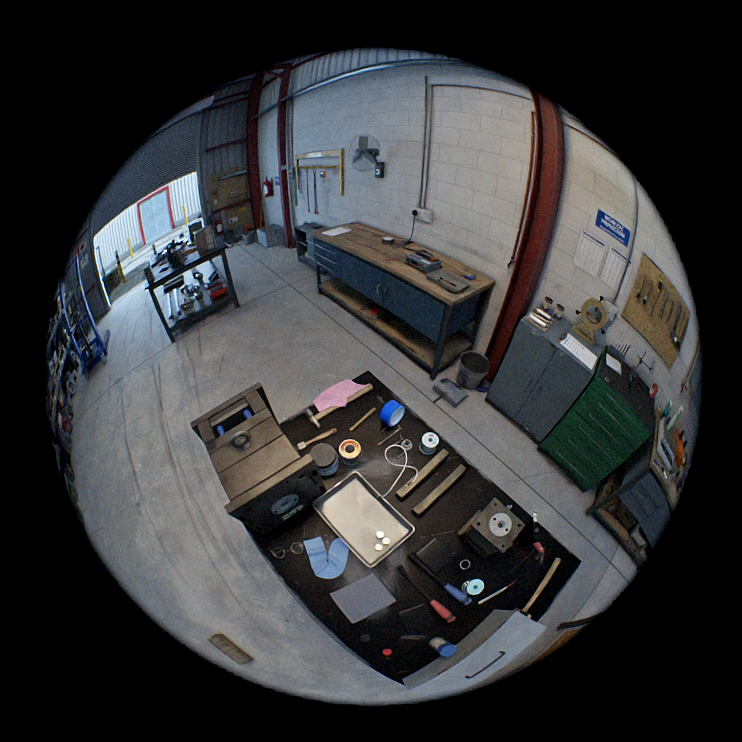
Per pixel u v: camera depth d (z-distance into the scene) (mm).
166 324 2627
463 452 1996
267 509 710
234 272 4045
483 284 2046
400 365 2601
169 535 1350
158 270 2430
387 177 2346
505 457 1951
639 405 1098
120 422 1963
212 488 1700
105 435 1807
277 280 3742
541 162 1079
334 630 572
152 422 2028
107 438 1790
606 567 1056
